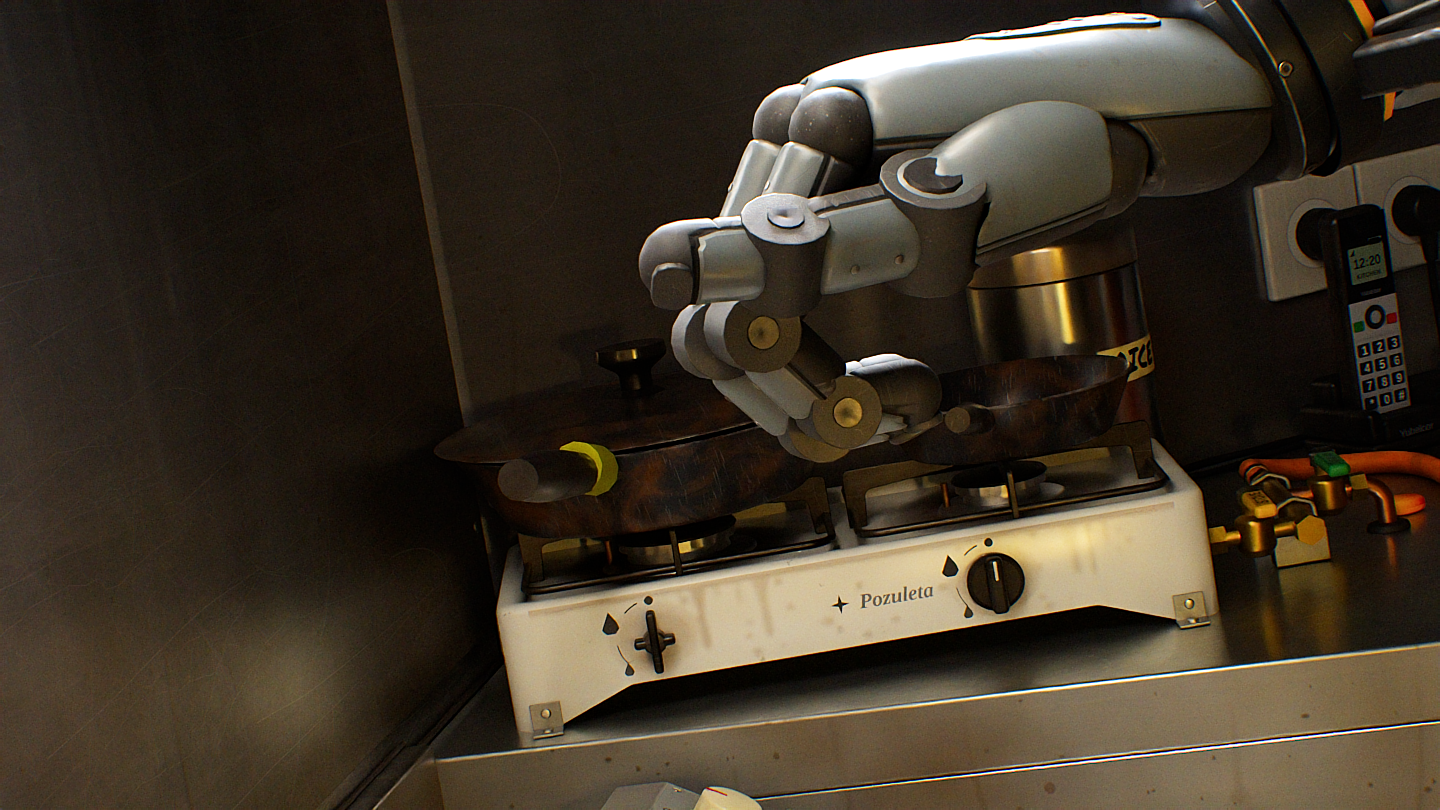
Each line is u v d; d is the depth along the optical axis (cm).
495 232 216.4
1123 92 72.4
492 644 217.2
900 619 197.4
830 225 69.2
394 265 205.8
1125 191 72.6
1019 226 71.0
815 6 225.6
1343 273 234.0
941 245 70.1
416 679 199.2
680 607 196.9
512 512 200.9
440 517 208.3
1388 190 246.6
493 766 195.1
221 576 169.8
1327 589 200.1
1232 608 199.4
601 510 196.7
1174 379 240.6
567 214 218.6
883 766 191.2
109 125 163.1
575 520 197.8
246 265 179.6
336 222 195.8
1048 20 233.7
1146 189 74.3
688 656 197.4
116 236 162.1
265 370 180.4
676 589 196.7
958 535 196.9
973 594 196.0
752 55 223.7
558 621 196.8
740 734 192.3
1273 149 75.1
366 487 194.7
